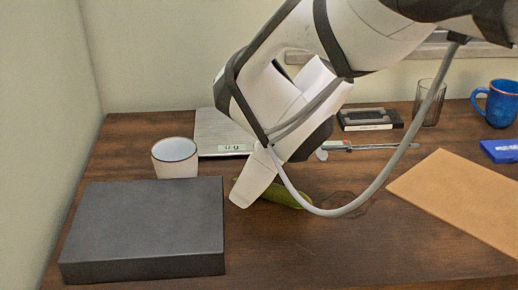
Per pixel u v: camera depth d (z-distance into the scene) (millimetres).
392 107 1197
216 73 1146
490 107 1085
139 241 733
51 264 762
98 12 1042
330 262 761
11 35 685
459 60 1177
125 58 1107
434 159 995
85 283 727
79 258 704
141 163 997
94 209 797
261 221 843
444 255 773
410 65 1175
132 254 710
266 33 554
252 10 1067
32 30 763
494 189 908
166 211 791
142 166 988
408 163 991
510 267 748
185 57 1117
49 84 830
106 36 1074
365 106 1203
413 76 1193
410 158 1007
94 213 788
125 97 1163
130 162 1001
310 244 795
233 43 1107
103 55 1099
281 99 644
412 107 1196
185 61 1122
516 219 836
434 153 1014
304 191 915
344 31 463
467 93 1233
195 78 1149
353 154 1021
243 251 783
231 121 1107
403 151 406
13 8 693
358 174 960
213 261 721
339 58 484
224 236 770
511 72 1208
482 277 734
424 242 798
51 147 827
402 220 844
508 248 777
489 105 1086
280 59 1138
